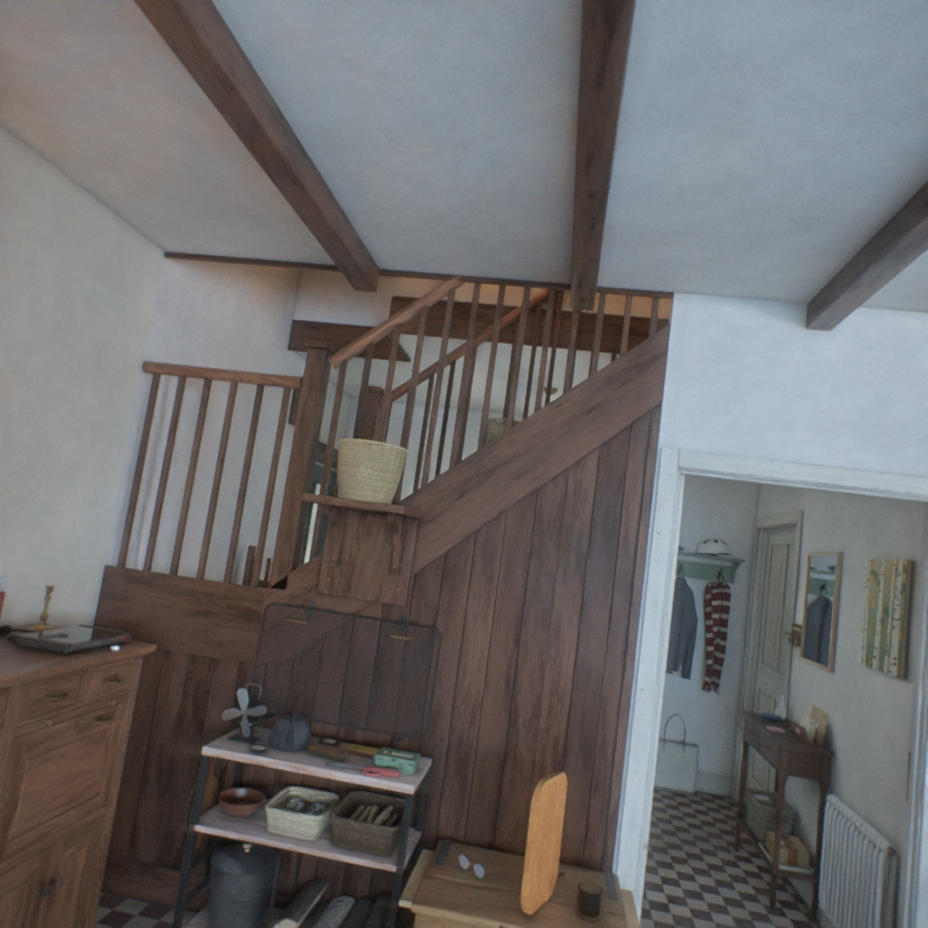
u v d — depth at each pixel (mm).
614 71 1448
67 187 2523
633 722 2616
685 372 2772
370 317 4517
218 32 1583
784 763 3507
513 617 2748
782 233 2231
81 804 2260
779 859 3530
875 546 3304
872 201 1983
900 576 2963
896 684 2951
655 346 2801
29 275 2401
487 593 2773
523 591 2756
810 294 2660
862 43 1424
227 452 3927
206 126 2063
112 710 2363
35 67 1887
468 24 1519
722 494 5452
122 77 1879
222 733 2836
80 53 1801
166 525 3411
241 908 2452
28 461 2495
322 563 2842
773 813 3806
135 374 3035
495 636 2747
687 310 2803
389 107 1852
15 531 2475
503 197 2243
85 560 2858
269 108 1859
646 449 2765
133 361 3011
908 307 2657
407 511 2561
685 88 1626
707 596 5273
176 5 1431
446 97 1778
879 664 3056
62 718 2118
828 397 2691
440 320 3811
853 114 1637
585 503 2769
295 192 2170
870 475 2620
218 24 1579
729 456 2694
